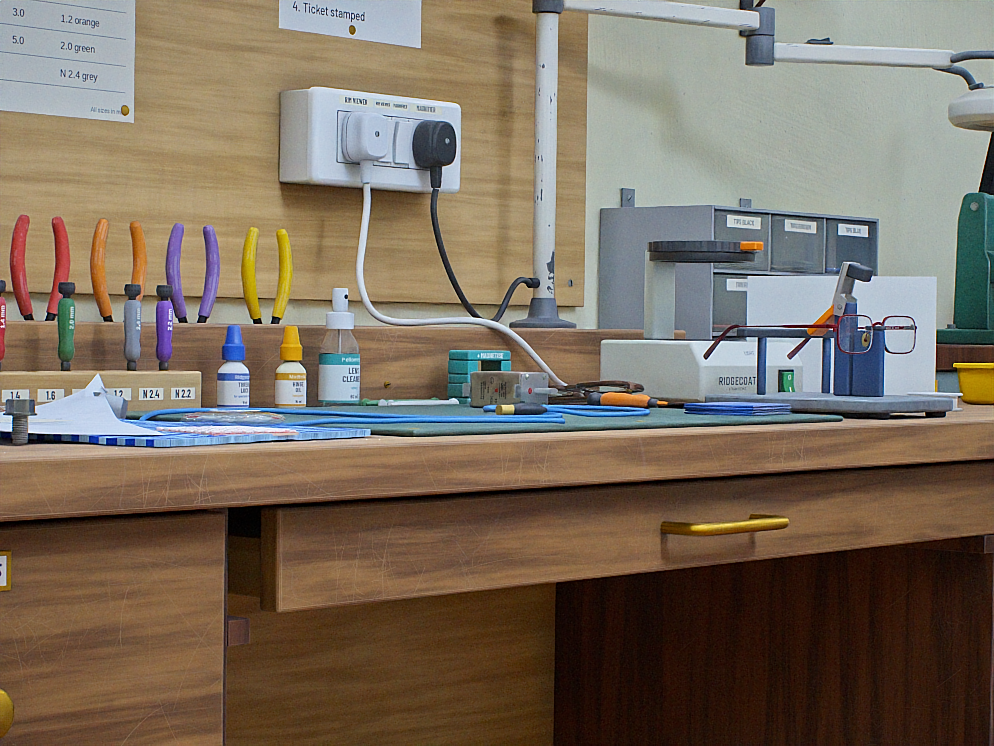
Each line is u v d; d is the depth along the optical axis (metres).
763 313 2.407
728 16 2.469
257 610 2.135
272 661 2.150
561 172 2.467
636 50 2.579
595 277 2.535
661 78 2.614
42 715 1.291
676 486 1.718
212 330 1.928
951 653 2.137
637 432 1.632
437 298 2.328
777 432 1.751
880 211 2.957
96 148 2.005
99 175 2.008
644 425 1.688
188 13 2.078
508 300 2.317
